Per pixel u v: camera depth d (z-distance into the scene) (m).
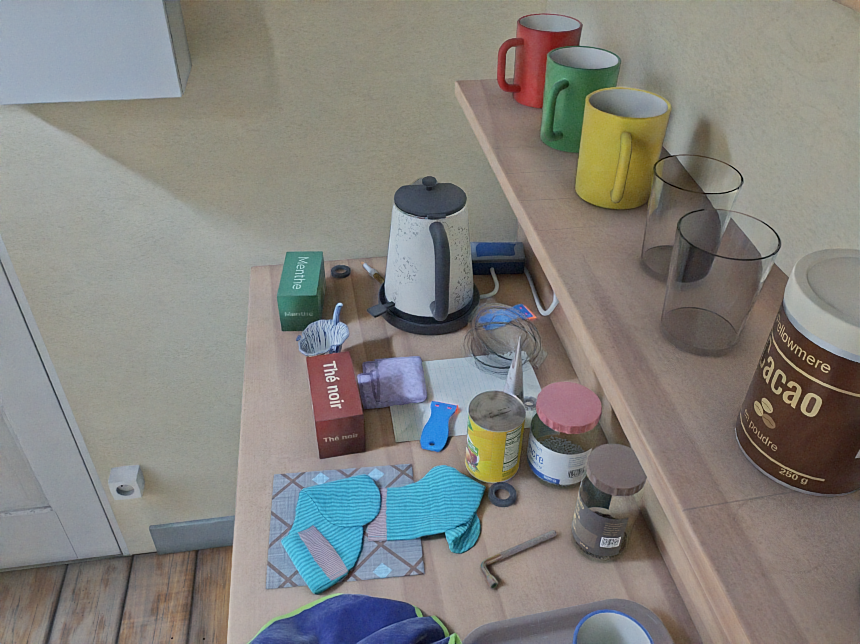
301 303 1.206
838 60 0.547
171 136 1.231
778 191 0.633
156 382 1.546
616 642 0.762
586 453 0.943
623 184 0.661
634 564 0.893
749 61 0.659
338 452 1.017
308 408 1.096
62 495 1.706
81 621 1.728
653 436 0.477
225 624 1.729
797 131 0.601
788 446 0.429
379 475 0.993
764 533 0.418
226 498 1.804
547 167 0.787
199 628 1.720
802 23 0.584
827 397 0.398
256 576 0.871
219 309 1.460
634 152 0.675
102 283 1.381
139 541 1.849
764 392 0.435
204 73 1.177
